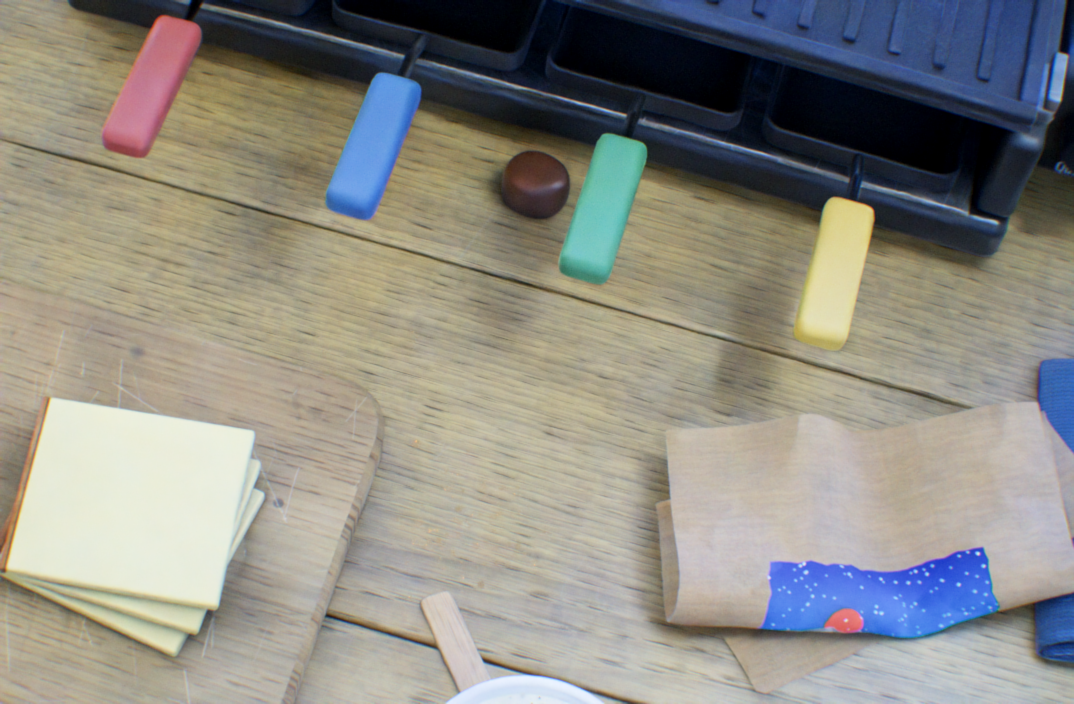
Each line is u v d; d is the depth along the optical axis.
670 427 0.947
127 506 0.866
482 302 0.971
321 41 0.994
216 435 0.885
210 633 0.860
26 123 0.999
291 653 0.859
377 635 0.886
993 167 0.946
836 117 0.986
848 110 0.989
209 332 0.951
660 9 0.914
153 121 0.918
